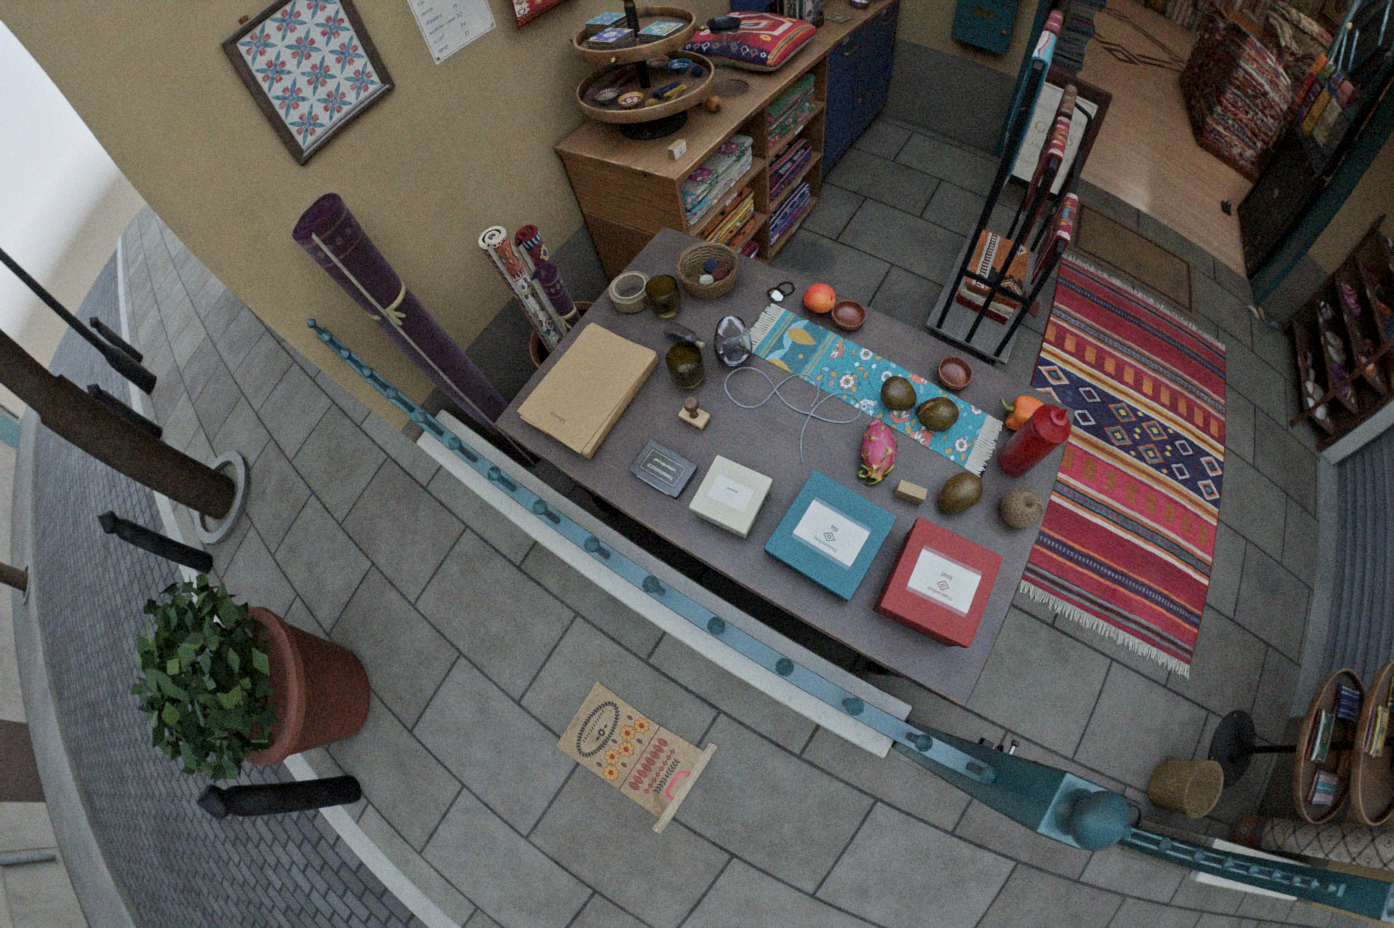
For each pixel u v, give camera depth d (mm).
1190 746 1265
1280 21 1777
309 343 1036
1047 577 1623
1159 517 1653
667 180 1314
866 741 1082
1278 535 1526
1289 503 1573
